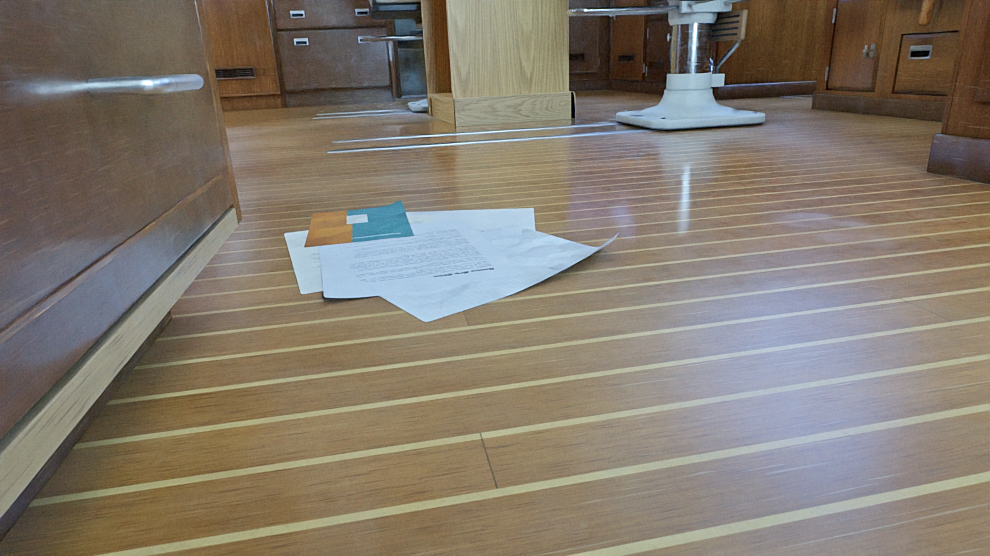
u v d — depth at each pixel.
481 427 0.396
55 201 0.252
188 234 0.419
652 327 0.530
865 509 0.310
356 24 3.865
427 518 0.318
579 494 0.331
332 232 0.878
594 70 4.352
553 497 0.330
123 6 0.346
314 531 0.312
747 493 0.326
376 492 0.339
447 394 0.437
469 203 1.029
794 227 0.809
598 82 4.399
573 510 0.319
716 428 0.384
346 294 0.632
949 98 1.076
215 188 0.501
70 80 0.275
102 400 0.436
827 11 2.263
